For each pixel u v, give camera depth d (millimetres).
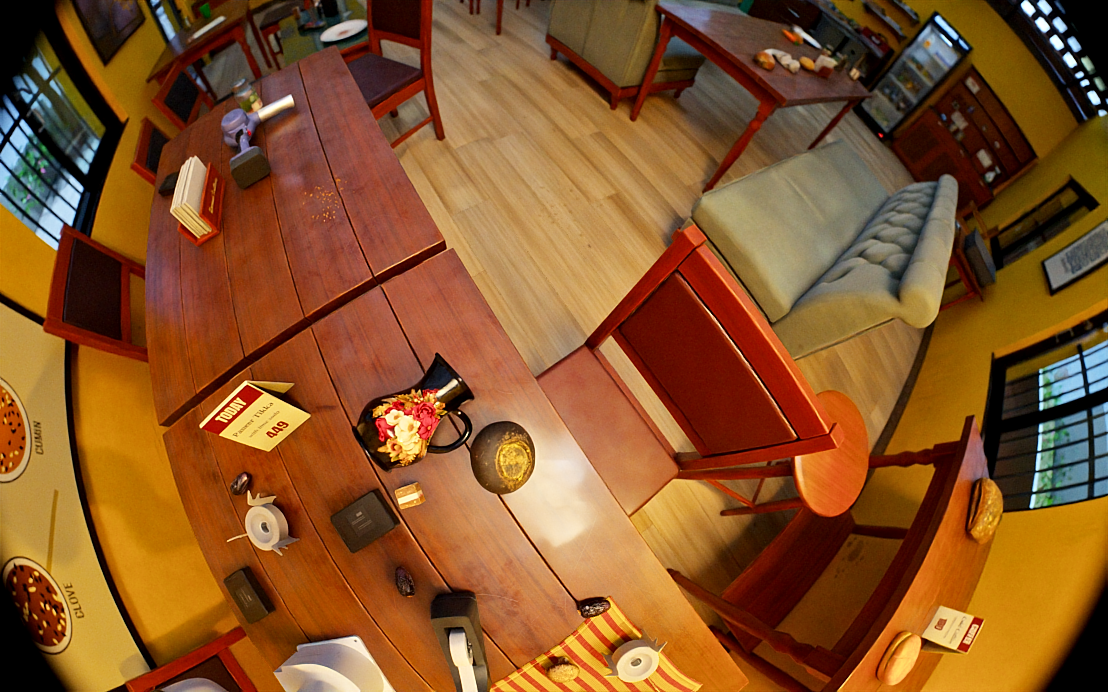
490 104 1713
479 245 1410
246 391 313
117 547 293
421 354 488
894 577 405
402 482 428
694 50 1612
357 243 527
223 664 330
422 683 329
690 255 489
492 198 1495
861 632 356
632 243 1523
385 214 551
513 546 423
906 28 1699
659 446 795
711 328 521
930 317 584
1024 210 1112
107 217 568
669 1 1920
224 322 446
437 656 350
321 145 587
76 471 253
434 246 549
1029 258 878
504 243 1429
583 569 424
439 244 553
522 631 383
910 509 854
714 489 1228
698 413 651
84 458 304
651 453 787
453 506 429
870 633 312
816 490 627
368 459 431
